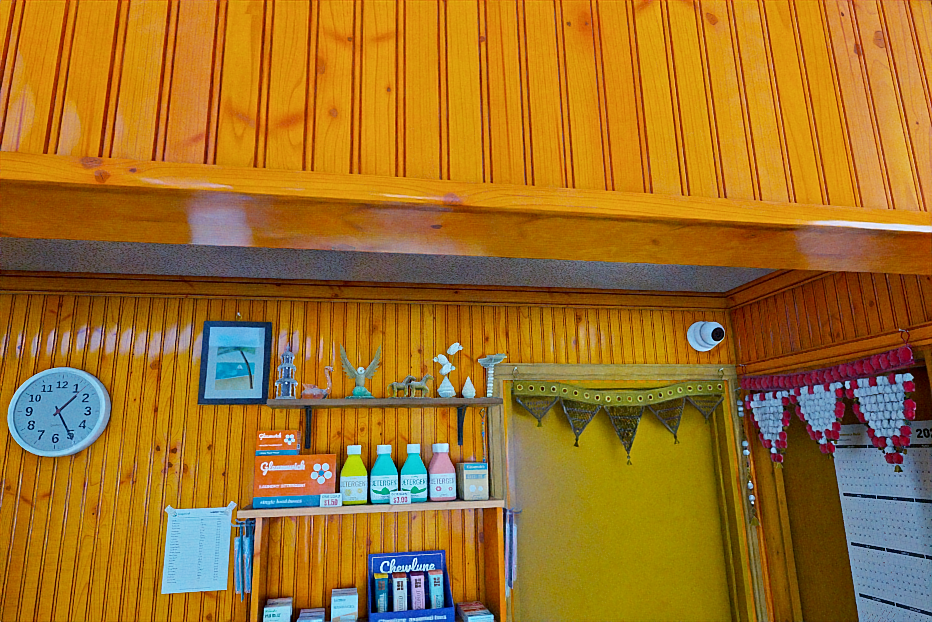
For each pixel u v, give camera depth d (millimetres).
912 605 1707
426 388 2019
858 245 762
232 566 1861
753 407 2210
